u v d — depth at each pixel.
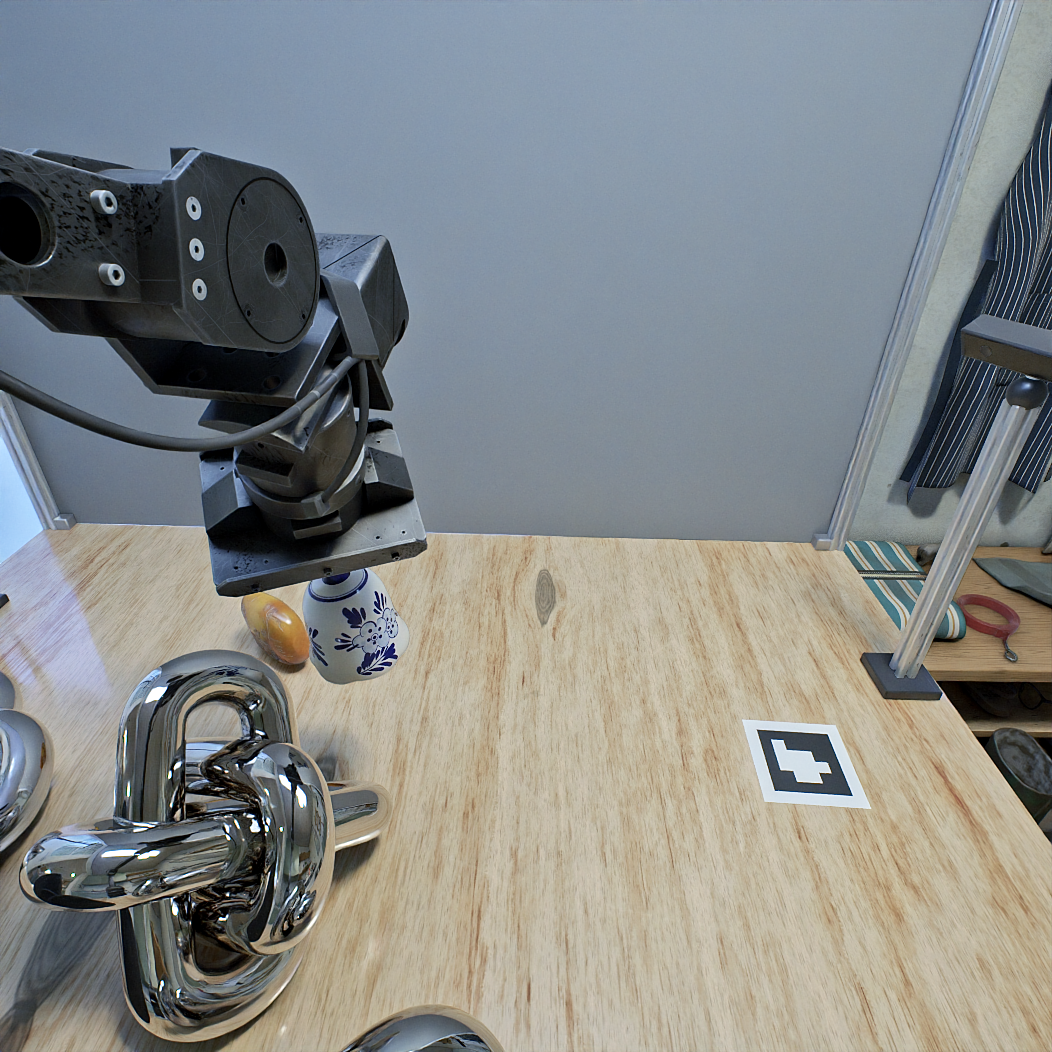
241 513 0.328
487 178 0.678
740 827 0.532
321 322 0.266
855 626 0.755
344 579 0.427
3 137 0.668
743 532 0.903
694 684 0.671
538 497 0.882
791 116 0.640
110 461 0.871
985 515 0.560
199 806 0.450
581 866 0.502
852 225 0.691
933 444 1.303
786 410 0.806
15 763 0.505
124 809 0.379
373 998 0.422
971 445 1.298
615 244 0.709
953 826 0.534
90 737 0.600
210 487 0.339
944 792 0.562
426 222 0.702
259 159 0.673
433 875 0.494
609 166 0.668
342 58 0.625
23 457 0.848
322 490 0.306
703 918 0.469
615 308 0.745
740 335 0.758
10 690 0.589
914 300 0.712
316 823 0.368
